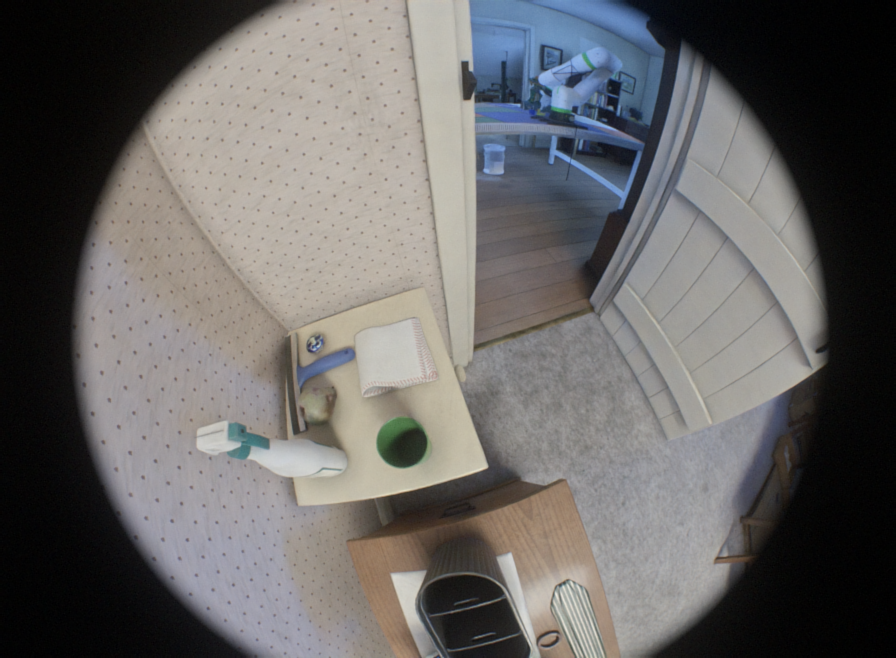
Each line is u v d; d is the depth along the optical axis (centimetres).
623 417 91.3
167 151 11.2
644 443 83.1
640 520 64.5
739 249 32.6
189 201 20.8
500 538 35.6
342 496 34.6
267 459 22.4
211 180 21.0
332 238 42.3
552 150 220.4
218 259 31.6
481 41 250.5
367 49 15.5
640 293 84.0
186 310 22.5
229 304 34.4
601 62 51.2
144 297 13.8
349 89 20.4
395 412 42.7
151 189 11.6
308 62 14.0
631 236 79.8
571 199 188.6
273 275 43.0
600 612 21.1
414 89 23.5
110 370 7.2
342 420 42.1
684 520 56.6
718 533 42.6
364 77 19.5
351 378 46.6
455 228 48.6
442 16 12.2
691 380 63.8
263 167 24.9
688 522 55.0
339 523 45.5
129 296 11.0
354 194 36.4
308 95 18.7
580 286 132.0
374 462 38.0
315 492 34.7
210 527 13.8
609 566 56.1
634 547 57.9
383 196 38.8
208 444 14.4
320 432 40.9
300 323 57.9
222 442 14.5
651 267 73.3
